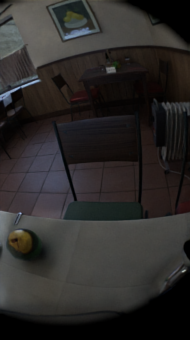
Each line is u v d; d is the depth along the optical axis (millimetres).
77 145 659
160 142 1037
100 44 1815
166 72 1336
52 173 1699
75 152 676
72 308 178
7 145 2679
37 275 259
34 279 251
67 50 2007
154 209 984
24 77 2421
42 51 2087
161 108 885
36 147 2254
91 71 1817
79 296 199
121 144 585
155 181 1165
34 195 1528
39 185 1620
